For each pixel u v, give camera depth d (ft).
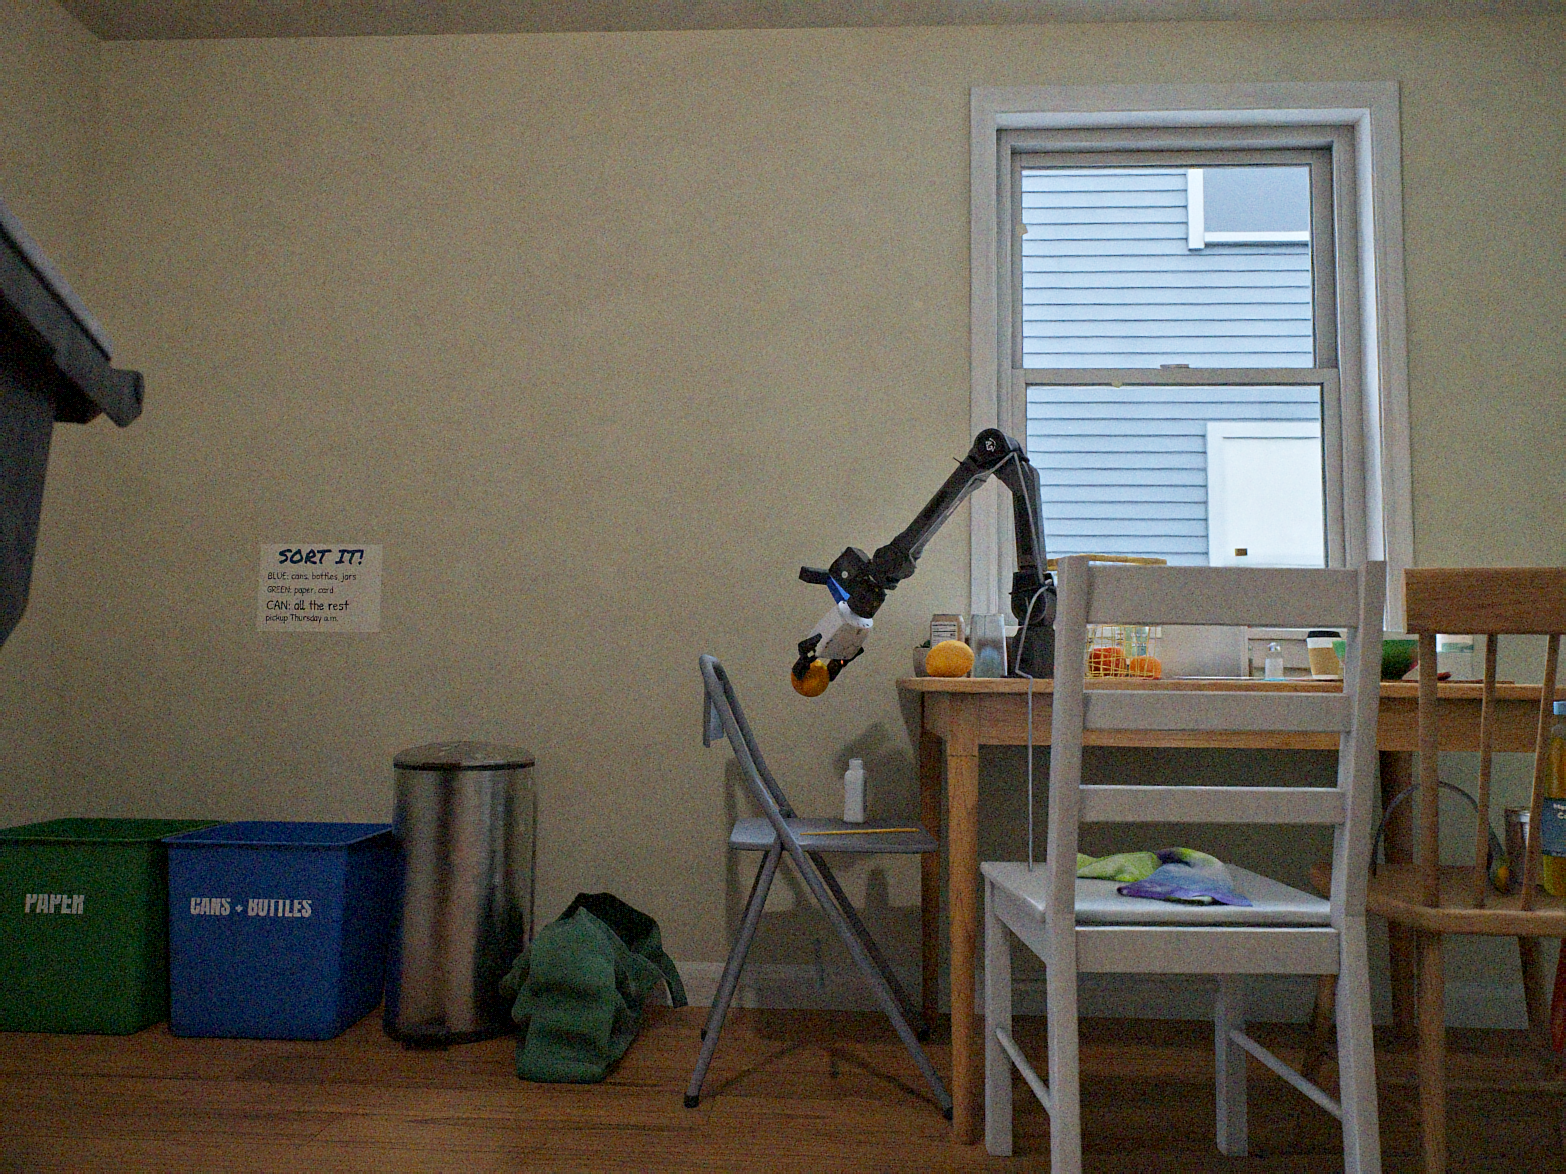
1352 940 4.569
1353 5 8.392
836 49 8.747
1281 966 4.594
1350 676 4.552
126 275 8.897
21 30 8.184
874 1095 6.449
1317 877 5.664
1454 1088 5.201
